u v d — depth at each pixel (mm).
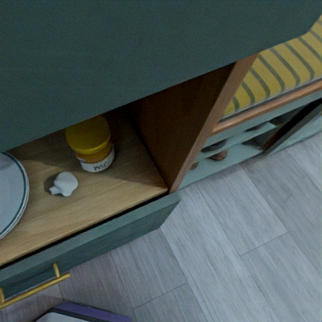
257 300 669
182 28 77
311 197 775
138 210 386
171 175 340
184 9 71
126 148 410
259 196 786
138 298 687
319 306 656
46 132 94
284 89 402
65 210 372
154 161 395
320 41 425
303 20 100
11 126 84
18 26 56
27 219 370
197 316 662
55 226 363
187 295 683
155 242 746
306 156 833
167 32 76
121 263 727
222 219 763
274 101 414
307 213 756
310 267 695
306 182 796
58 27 60
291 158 833
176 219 771
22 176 375
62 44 65
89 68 75
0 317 687
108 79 83
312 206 764
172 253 730
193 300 678
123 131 424
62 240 642
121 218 383
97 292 699
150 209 386
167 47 82
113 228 377
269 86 396
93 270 723
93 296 695
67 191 358
